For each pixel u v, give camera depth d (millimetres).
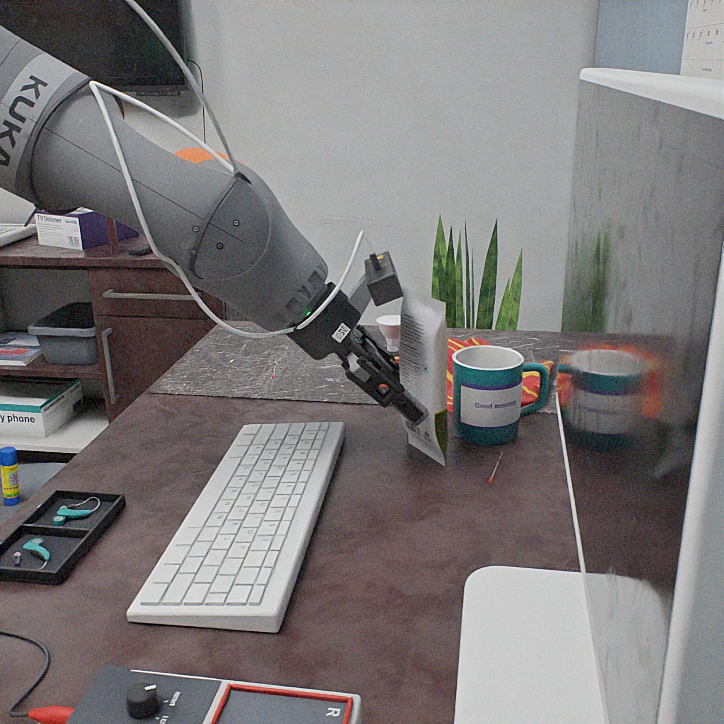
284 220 814
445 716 552
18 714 541
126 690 533
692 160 269
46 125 733
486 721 531
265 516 768
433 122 2297
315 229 2465
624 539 369
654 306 322
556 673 571
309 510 770
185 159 740
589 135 585
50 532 766
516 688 558
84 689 583
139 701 505
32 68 739
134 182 728
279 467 854
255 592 649
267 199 791
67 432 2534
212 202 736
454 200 2362
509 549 737
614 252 437
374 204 2407
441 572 706
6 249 2291
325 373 1157
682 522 262
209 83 2367
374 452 925
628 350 379
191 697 526
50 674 598
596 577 454
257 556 698
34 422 2484
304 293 816
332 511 805
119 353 2268
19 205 2606
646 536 319
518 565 714
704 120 255
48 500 816
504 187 2325
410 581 695
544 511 797
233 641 628
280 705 517
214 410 1047
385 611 658
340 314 834
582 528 529
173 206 730
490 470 879
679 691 274
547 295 2412
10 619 659
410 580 696
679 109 292
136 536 770
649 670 304
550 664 580
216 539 731
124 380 2296
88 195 742
